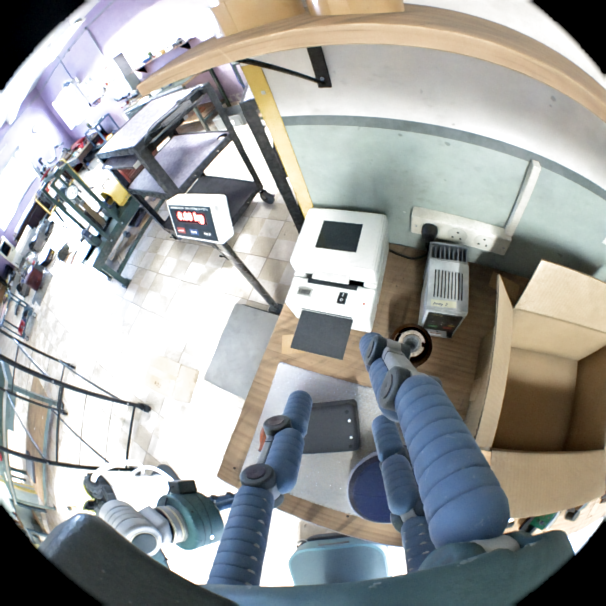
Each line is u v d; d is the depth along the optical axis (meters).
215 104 1.260
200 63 0.163
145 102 2.483
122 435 1.545
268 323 1.548
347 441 0.514
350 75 0.356
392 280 0.706
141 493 1.005
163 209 2.425
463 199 0.509
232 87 2.766
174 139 1.699
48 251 2.917
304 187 0.677
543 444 0.421
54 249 3.118
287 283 1.725
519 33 0.118
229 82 2.692
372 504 0.407
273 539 1.095
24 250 3.584
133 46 2.008
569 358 0.477
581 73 0.070
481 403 0.446
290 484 0.099
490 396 0.294
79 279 2.443
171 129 1.159
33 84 1.756
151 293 1.993
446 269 0.517
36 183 3.807
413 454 0.055
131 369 1.752
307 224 0.645
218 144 1.435
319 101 0.428
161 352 1.744
